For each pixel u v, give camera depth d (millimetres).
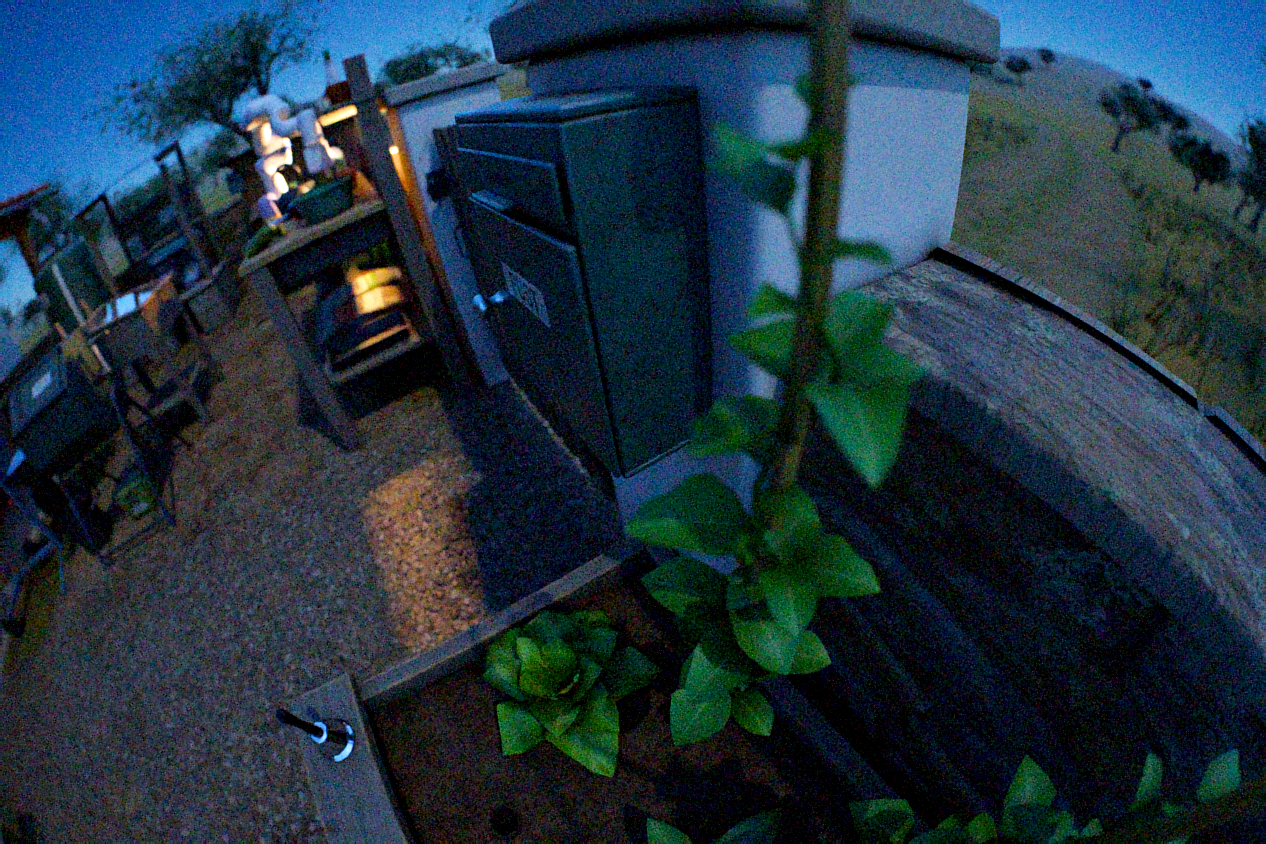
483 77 1222
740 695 465
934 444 290
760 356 205
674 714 440
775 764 514
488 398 1892
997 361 274
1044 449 211
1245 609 89
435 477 1600
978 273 385
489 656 643
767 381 381
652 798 504
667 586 346
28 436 948
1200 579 120
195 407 2031
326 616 1212
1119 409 224
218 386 2453
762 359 204
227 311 3298
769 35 207
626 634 693
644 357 363
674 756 546
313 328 2756
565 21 287
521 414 1791
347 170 1697
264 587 1298
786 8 176
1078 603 208
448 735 587
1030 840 136
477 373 2036
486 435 1729
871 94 267
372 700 601
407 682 621
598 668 576
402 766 548
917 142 323
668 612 710
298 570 1349
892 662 430
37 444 994
